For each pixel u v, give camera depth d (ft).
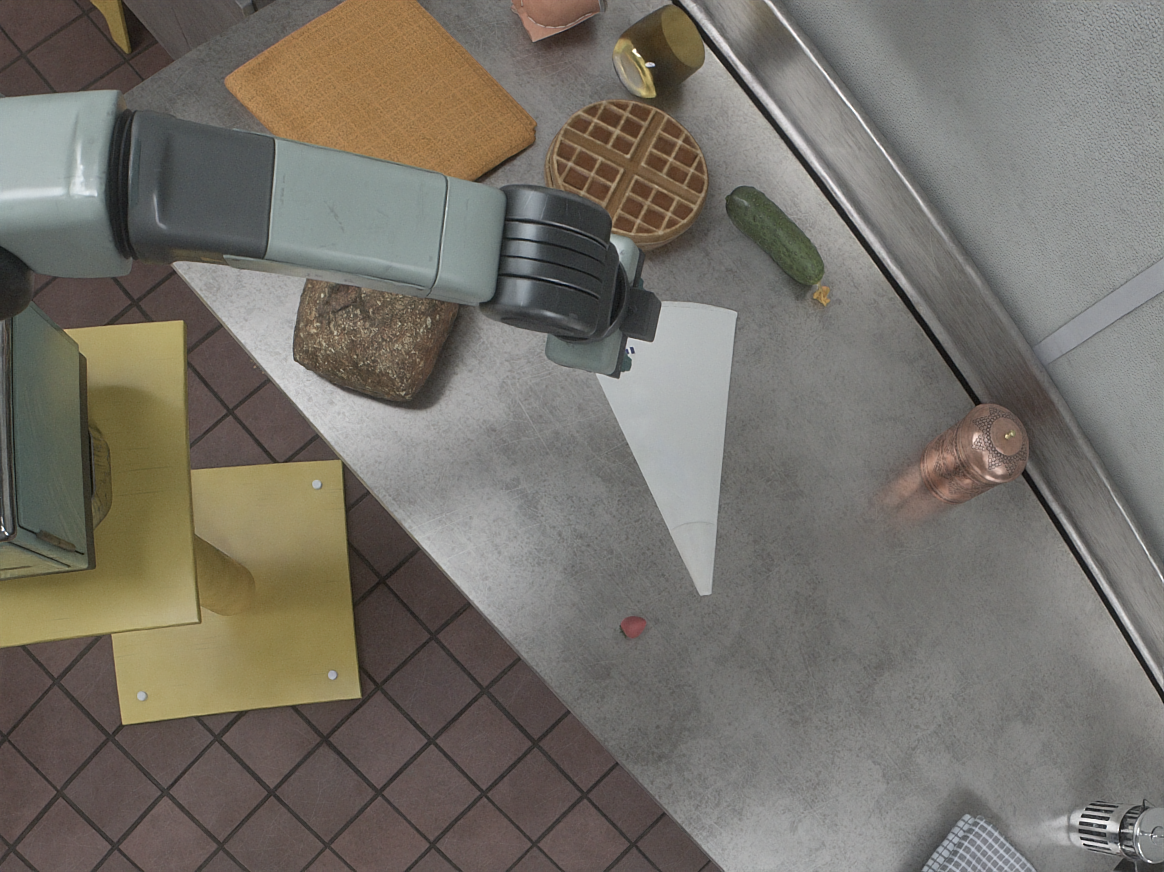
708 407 2.730
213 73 1.841
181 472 2.470
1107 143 2.055
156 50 3.433
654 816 5.723
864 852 3.283
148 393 2.363
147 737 4.244
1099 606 3.599
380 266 1.111
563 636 2.678
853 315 2.913
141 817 4.296
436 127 2.144
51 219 0.808
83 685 4.027
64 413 1.986
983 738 3.439
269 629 4.441
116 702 4.131
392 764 4.927
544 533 2.594
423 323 2.139
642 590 2.765
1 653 3.775
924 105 2.343
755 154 2.642
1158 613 3.485
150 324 2.314
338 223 1.040
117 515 2.395
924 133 2.440
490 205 1.156
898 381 3.035
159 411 2.393
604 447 2.627
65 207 0.804
